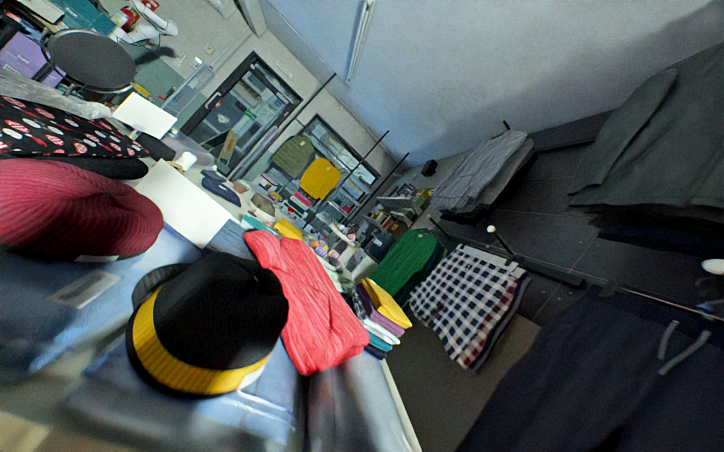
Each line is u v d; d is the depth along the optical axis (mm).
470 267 913
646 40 892
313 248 1353
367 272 1795
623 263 695
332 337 427
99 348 244
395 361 1179
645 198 463
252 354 261
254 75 3299
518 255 1028
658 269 621
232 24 3094
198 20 2977
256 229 813
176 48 2966
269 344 284
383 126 3312
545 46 1154
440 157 2904
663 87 605
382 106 2853
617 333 456
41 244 220
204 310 231
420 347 1115
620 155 576
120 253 281
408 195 2536
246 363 259
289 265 609
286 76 3411
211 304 236
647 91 635
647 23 855
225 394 246
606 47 994
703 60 566
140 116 672
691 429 324
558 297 779
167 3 2850
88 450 161
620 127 625
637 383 396
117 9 2723
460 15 1319
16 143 298
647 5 820
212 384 231
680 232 494
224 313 239
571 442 411
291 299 458
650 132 553
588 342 482
